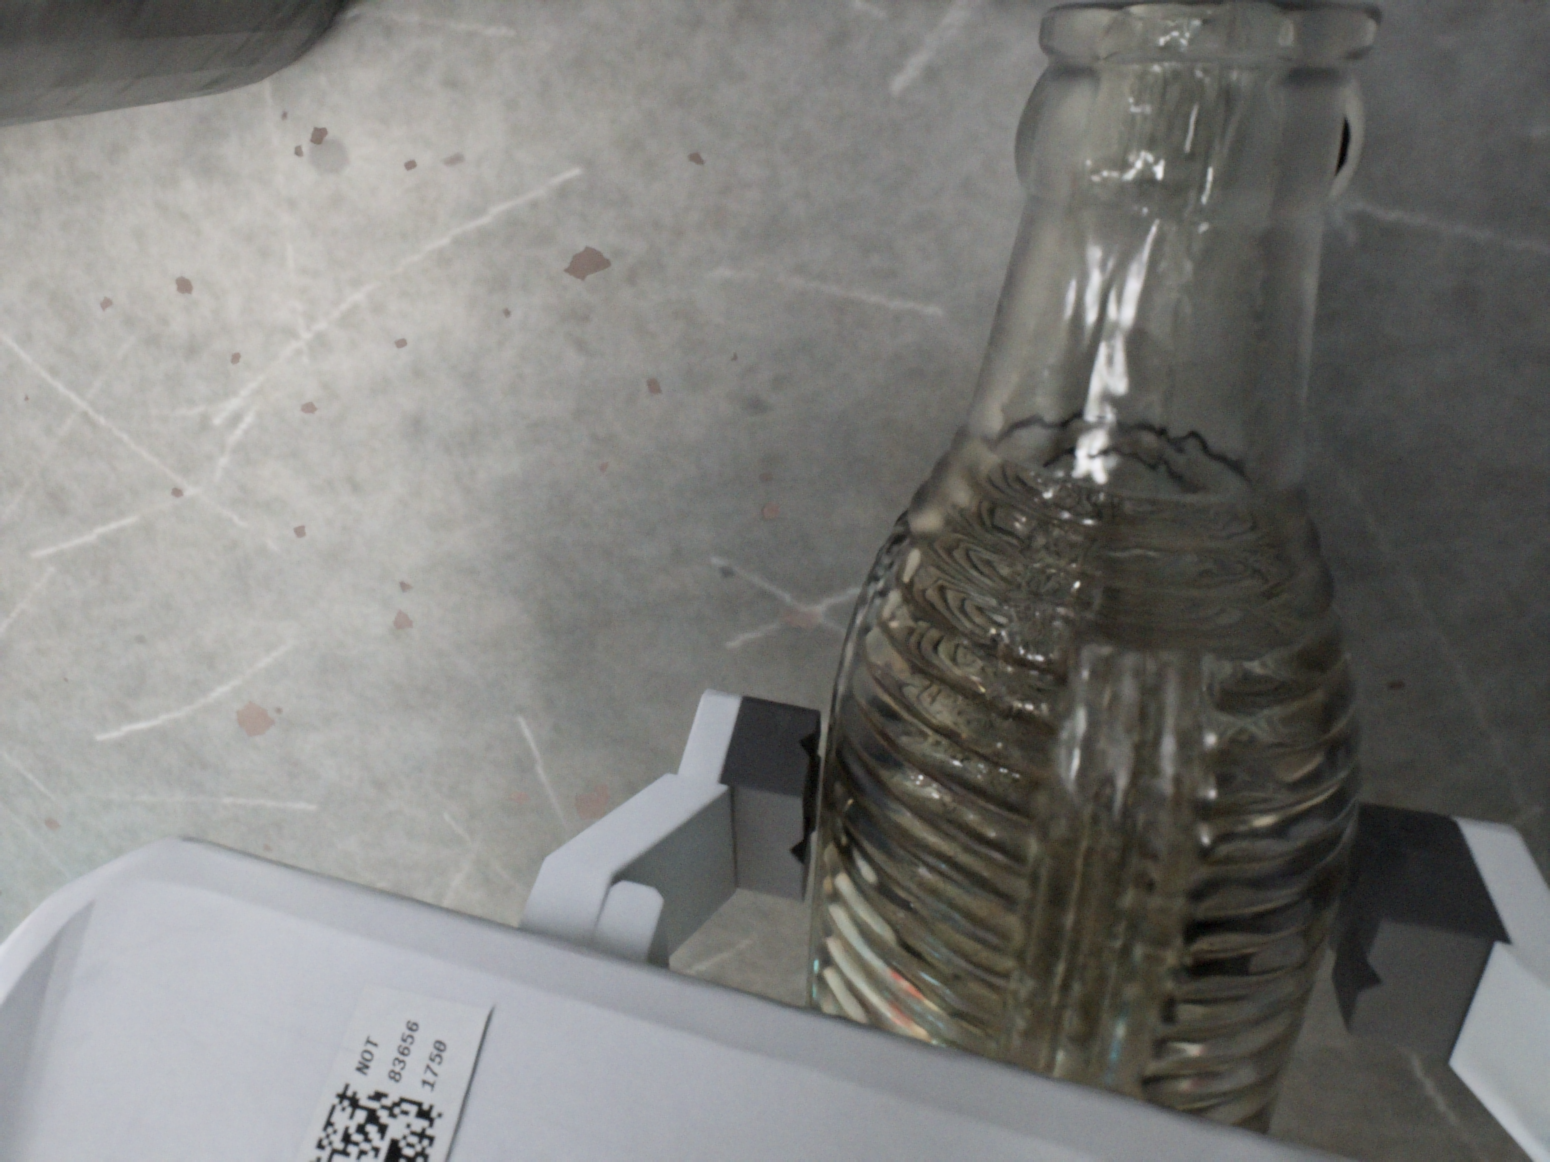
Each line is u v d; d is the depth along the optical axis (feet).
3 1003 0.338
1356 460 0.429
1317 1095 0.513
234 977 0.345
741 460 0.511
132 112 0.561
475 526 0.569
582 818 0.603
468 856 0.639
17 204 0.603
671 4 0.460
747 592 0.530
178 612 0.655
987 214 0.445
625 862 0.393
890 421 0.483
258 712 0.658
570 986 0.327
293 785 0.667
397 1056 0.314
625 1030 0.312
